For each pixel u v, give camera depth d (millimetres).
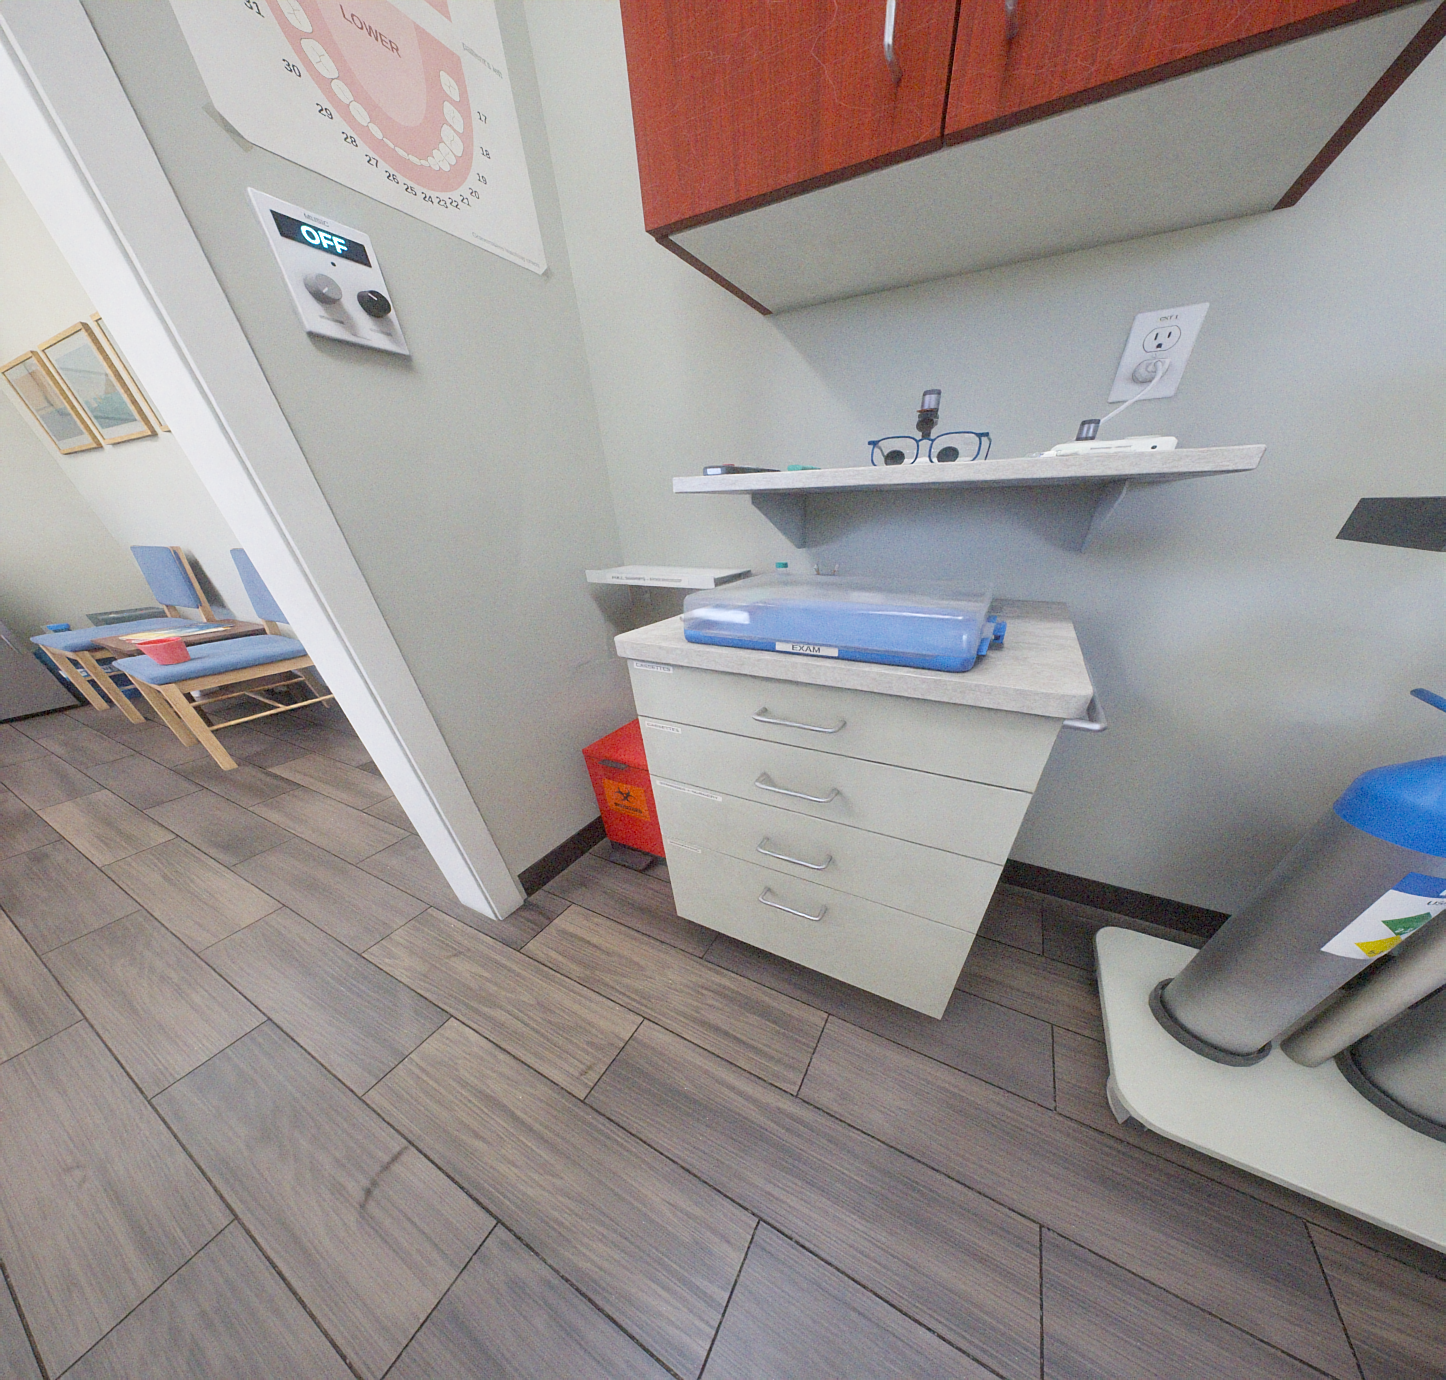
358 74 564
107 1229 618
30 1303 561
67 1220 627
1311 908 536
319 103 543
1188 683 772
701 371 846
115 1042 840
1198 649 743
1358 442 570
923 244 563
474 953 993
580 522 1004
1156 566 713
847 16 388
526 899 1128
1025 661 493
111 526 2481
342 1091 760
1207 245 543
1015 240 559
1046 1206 618
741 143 455
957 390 707
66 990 937
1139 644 774
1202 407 609
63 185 440
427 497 739
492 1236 604
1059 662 487
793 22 402
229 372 527
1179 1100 638
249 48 492
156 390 551
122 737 2026
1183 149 419
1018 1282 559
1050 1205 619
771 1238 597
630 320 854
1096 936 881
